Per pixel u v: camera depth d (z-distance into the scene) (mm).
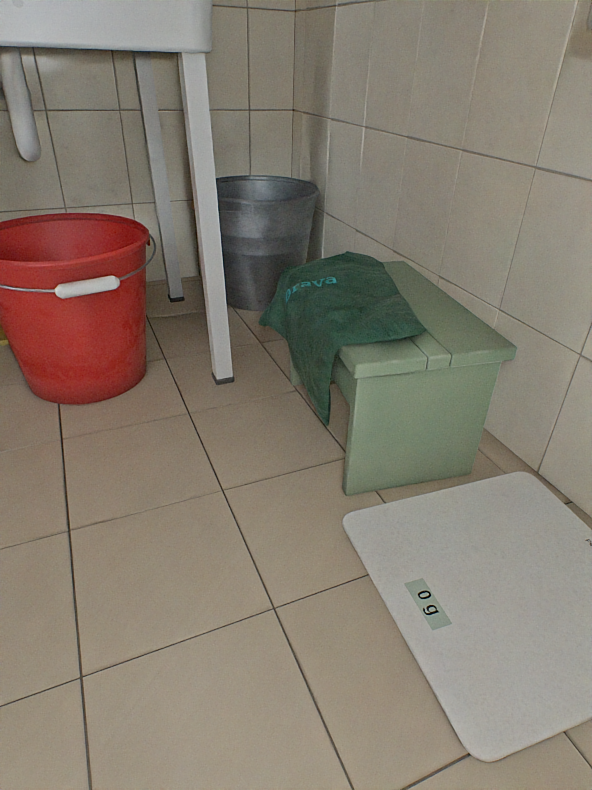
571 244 661
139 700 496
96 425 858
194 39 673
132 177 1254
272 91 1282
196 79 710
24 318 796
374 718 489
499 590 584
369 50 977
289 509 712
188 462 787
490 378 689
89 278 778
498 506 695
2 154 1130
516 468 799
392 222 1014
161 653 536
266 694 505
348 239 1187
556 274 690
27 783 438
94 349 850
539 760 464
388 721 487
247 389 964
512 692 490
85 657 530
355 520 666
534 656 520
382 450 707
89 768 451
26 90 827
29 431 839
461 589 584
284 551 651
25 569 617
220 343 932
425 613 556
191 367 1026
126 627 559
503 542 643
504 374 813
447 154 837
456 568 608
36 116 1121
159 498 722
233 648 543
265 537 669
